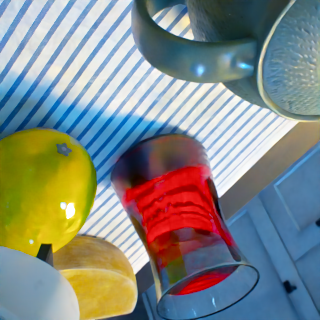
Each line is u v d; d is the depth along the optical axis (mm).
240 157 393
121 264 409
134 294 430
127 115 330
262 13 219
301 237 1809
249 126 372
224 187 414
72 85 301
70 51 285
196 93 335
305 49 224
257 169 413
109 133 336
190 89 331
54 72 291
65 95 305
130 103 324
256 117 367
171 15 287
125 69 304
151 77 314
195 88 331
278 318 1806
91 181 291
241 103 353
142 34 228
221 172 399
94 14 273
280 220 1877
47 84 295
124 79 309
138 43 234
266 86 239
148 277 479
